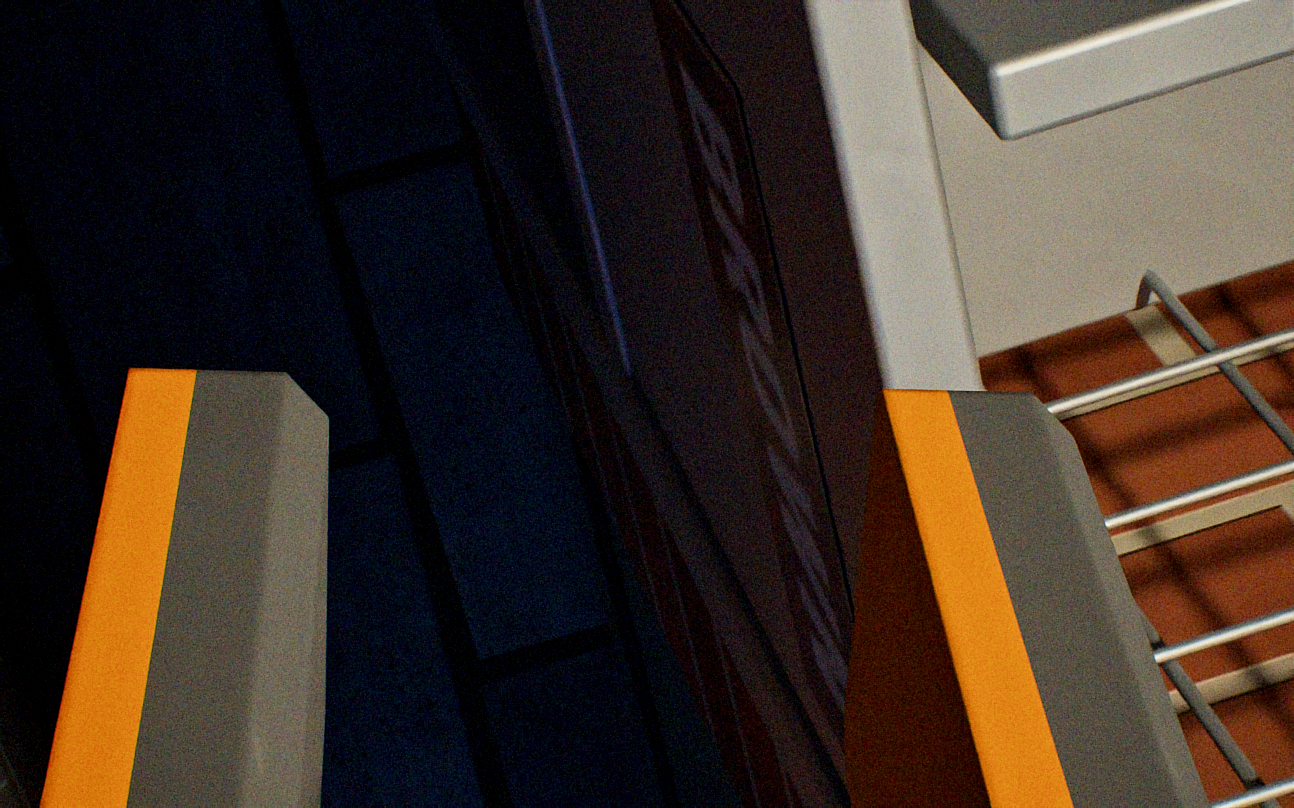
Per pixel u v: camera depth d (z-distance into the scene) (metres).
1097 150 0.820
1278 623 0.698
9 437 1.253
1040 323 0.837
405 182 1.245
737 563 0.725
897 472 0.158
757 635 0.715
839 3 0.461
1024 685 0.139
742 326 0.606
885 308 0.482
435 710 1.341
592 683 1.351
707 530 0.754
